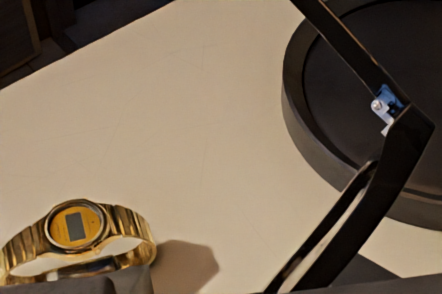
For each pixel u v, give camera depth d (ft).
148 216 1.270
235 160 1.347
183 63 1.512
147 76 1.489
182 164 1.342
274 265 1.204
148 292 0.511
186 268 1.203
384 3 1.559
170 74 1.492
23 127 1.405
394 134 0.412
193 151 1.362
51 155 1.359
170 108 1.432
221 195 1.297
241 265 1.205
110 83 1.478
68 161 1.350
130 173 1.330
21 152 1.365
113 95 1.456
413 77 1.404
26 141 1.382
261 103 1.437
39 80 1.486
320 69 1.420
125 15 6.336
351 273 0.493
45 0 5.857
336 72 1.415
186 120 1.411
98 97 1.453
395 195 0.412
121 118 1.416
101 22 6.282
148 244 1.192
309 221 1.259
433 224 1.227
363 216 0.415
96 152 1.363
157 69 1.502
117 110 1.430
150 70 1.500
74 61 1.521
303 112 1.331
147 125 1.404
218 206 1.281
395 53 1.448
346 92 1.380
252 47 1.541
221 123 1.405
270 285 0.550
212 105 1.435
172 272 1.198
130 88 1.468
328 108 1.354
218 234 1.244
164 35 1.568
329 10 0.427
